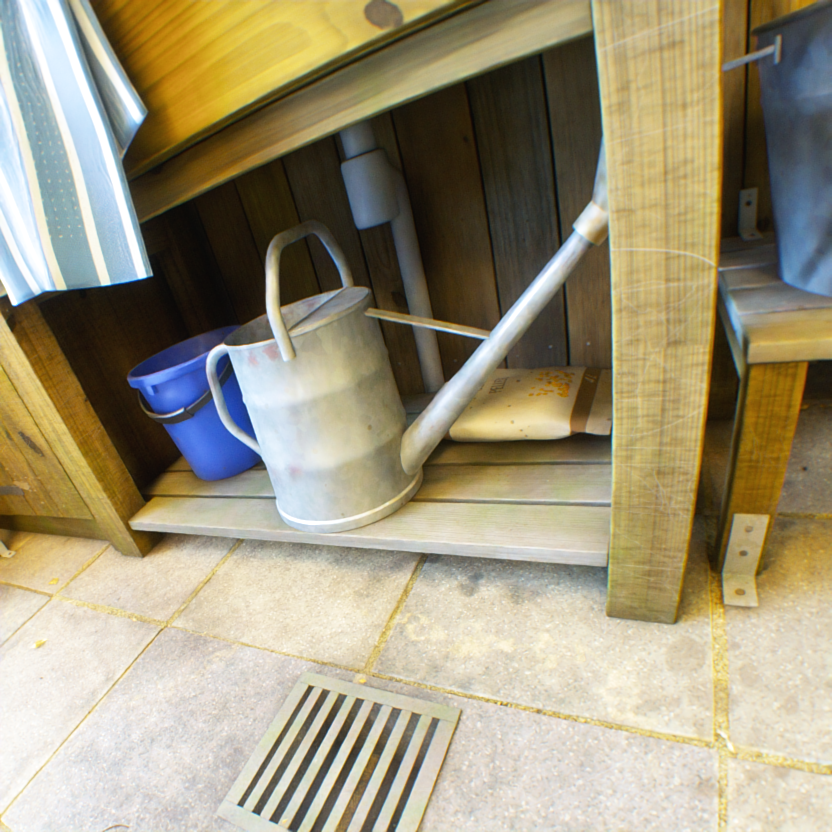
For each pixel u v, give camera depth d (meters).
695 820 0.364
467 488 0.685
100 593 0.972
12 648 0.920
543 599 0.600
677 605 0.491
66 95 0.397
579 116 0.655
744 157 0.589
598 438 0.673
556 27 0.283
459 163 0.772
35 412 0.884
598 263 0.763
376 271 0.957
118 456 0.955
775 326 0.397
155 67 0.396
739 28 0.510
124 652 0.797
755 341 0.389
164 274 1.088
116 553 1.085
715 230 0.302
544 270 0.479
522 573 0.646
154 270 1.088
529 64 0.644
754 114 0.553
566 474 0.635
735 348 0.513
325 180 0.894
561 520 0.571
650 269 0.337
